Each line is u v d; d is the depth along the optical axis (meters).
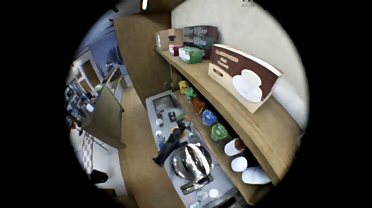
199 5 0.304
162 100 1.393
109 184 0.752
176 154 0.533
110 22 1.060
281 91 0.182
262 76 0.119
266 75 0.109
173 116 1.133
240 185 0.242
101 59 2.699
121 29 0.519
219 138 0.380
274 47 0.144
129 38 0.654
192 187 0.528
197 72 0.308
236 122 0.161
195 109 0.537
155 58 1.020
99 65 2.814
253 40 0.207
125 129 1.863
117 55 3.190
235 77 0.187
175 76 0.659
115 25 0.439
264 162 0.095
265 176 0.148
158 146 0.842
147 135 1.812
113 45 2.674
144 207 0.621
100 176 0.663
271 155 0.092
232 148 0.329
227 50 0.175
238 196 0.322
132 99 2.690
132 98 2.728
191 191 0.506
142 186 0.973
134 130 1.873
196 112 0.564
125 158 1.335
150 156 1.469
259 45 0.196
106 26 1.164
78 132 1.370
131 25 0.551
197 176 0.414
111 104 1.577
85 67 2.263
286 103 0.169
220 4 0.206
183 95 0.722
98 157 1.125
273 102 0.199
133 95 2.845
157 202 0.770
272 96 0.223
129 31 0.592
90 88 3.109
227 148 0.377
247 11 0.140
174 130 0.647
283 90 0.173
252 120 0.157
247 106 0.179
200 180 0.441
